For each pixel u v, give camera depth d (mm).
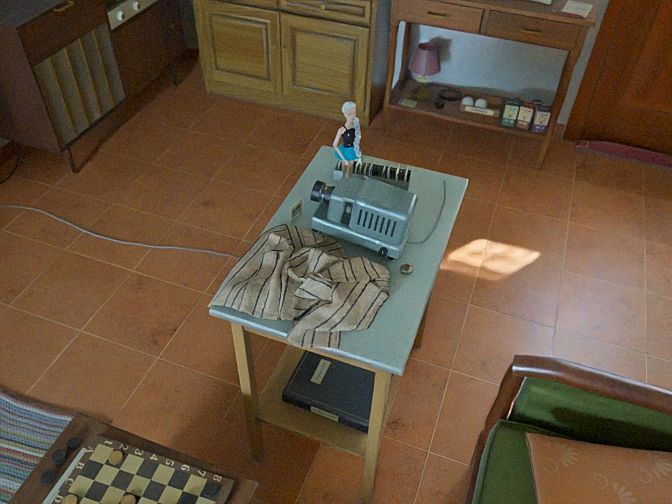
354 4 2787
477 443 1748
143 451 1378
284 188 2842
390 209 1354
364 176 1492
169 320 2246
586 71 2936
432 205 1603
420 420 1971
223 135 3153
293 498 1773
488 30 2614
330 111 3268
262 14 2990
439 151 3099
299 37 2999
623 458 1306
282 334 1284
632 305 2362
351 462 1859
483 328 2259
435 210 1589
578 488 1252
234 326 1388
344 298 1313
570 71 2628
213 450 1875
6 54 2376
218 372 2085
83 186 2812
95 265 2442
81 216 2658
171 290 2355
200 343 2173
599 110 3055
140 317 2253
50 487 1326
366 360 1239
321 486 1801
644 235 2668
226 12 3054
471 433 1942
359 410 1659
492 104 3076
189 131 3172
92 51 2700
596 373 1395
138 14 2934
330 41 2953
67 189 2793
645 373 2129
